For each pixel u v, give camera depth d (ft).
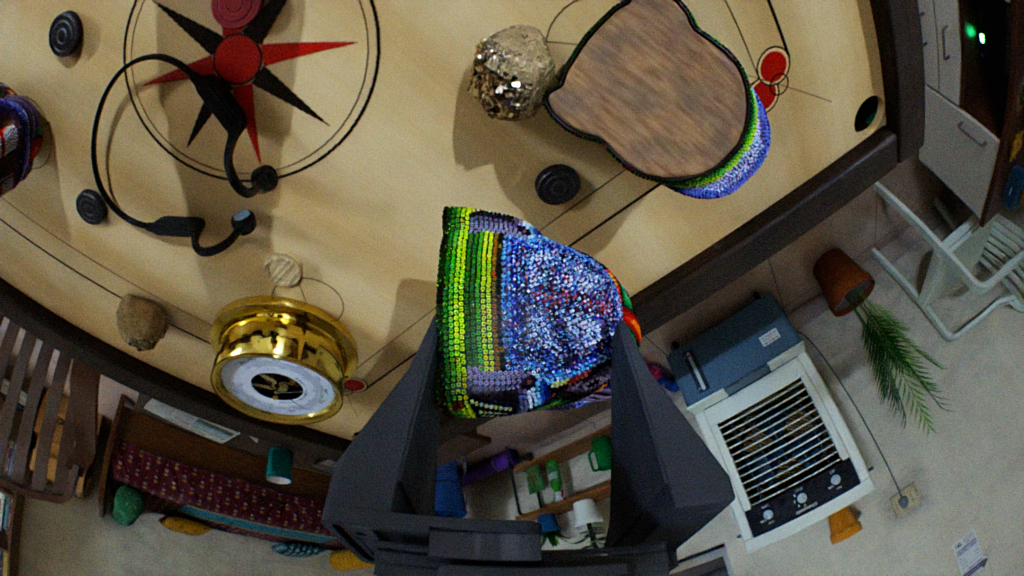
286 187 0.804
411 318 1.199
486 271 0.520
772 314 4.901
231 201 0.789
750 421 5.102
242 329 0.979
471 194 0.925
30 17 0.264
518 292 0.515
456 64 0.696
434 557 0.302
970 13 1.452
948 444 3.530
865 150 0.947
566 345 0.525
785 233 1.127
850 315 5.426
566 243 1.091
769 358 4.691
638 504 0.421
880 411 4.520
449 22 0.632
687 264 1.228
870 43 0.711
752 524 4.122
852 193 1.043
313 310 1.072
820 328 5.710
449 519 0.323
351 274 1.029
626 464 0.470
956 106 2.336
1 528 1.938
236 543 6.661
